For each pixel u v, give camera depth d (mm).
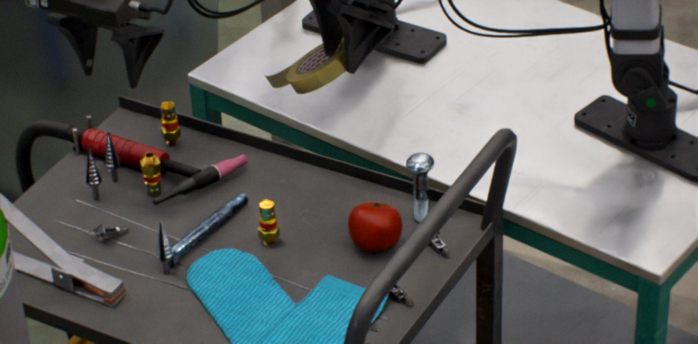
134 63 2140
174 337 2005
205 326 2018
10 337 1676
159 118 2353
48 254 2065
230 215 2170
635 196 2155
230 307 2035
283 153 2272
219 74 2410
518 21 2486
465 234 2132
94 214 2194
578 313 2624
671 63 2386
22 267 2108
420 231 1866
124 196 2221
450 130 2282
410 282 2065
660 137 2206
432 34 2449
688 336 2571
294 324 2000
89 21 2071
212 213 2186
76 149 2289
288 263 2102
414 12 2516
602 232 2102
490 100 2333
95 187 2207
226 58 2441
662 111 2183
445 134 2276
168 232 2159
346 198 2198
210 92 2408
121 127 2342
